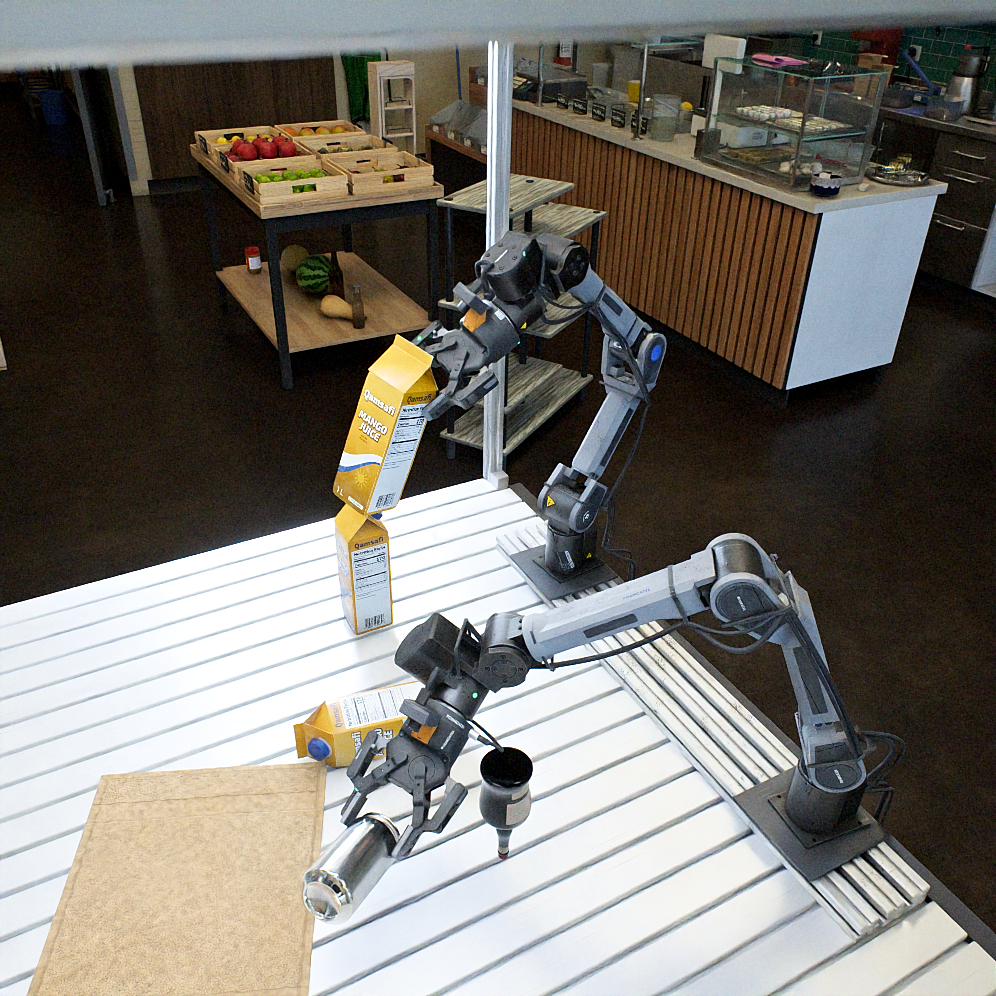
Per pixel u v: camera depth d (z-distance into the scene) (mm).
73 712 1331
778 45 6218
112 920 1058
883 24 120
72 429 3736
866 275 3845
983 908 2016
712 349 4268
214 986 996
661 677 1374
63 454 3568
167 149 6612
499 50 1446
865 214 3662
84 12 77
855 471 3586
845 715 990
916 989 1014
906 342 4682
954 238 5080
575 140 4848
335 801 1211
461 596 1573
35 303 4877
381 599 1467
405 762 1056
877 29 5521
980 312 5060
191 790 1214
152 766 1256
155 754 1269
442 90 7379
